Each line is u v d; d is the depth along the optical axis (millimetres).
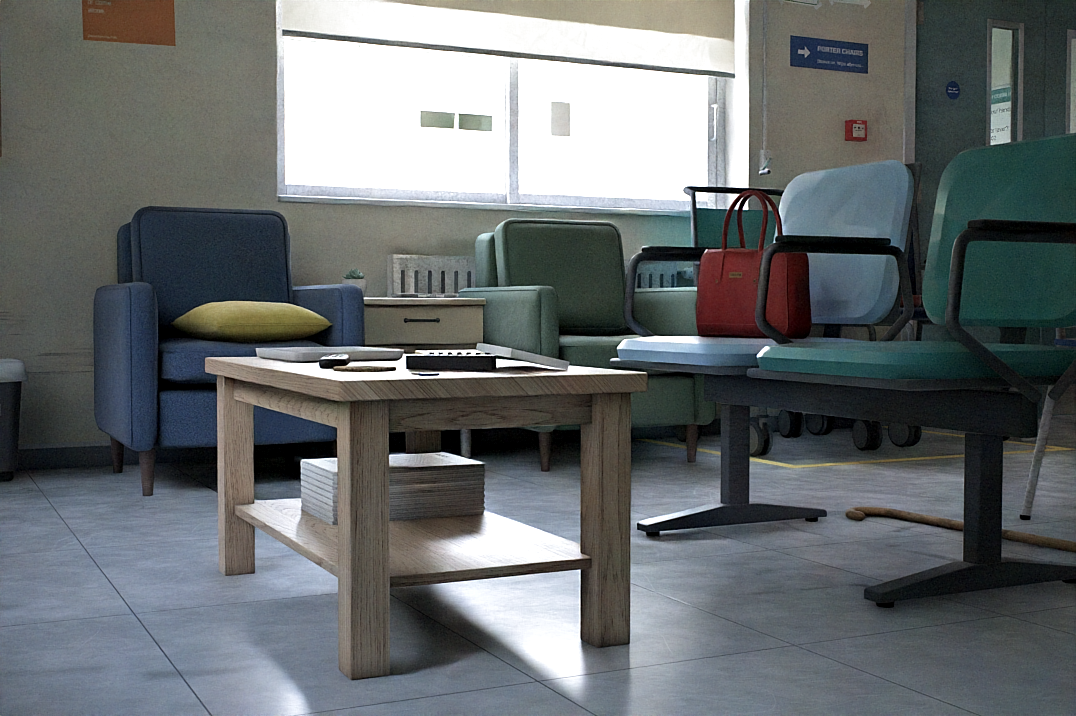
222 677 1868
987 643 2060
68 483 3913
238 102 4504
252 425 2581
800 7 5541
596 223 4756
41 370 4252
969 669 1912
